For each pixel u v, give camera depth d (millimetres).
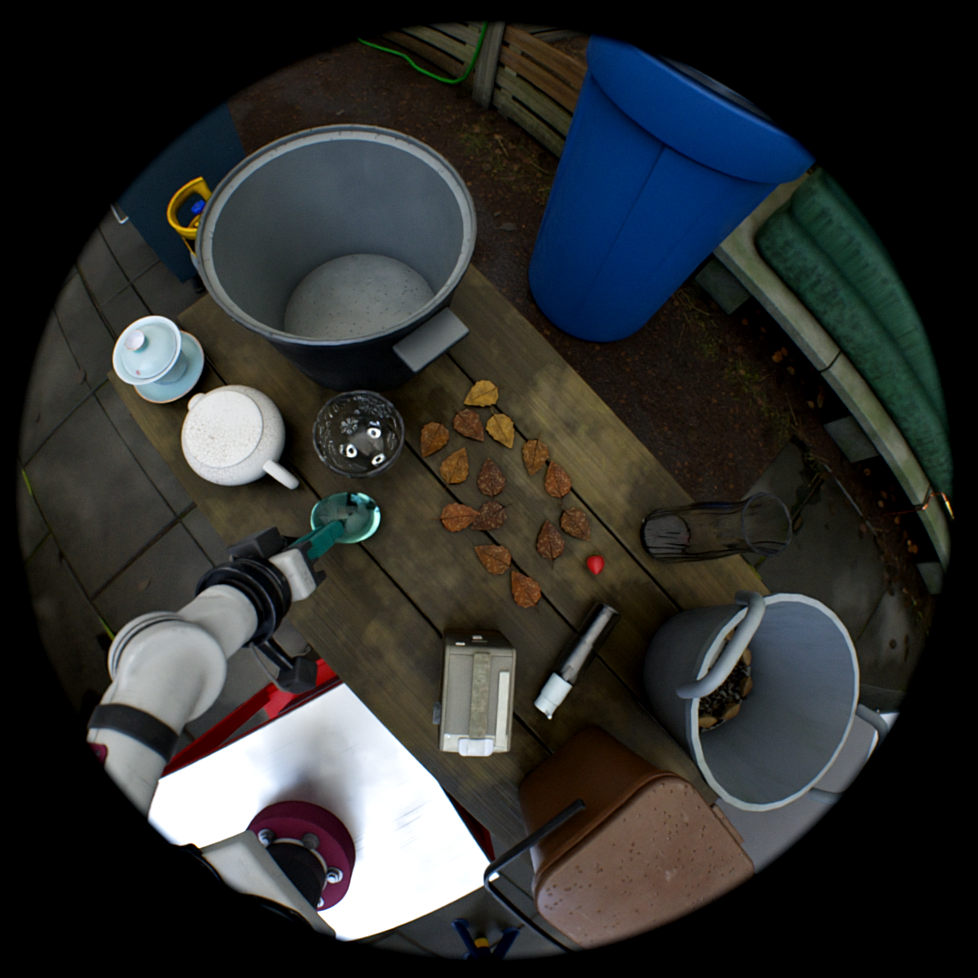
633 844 337
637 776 382
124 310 1335
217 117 883
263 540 331
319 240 557
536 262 1397
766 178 724
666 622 572
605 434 615
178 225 952
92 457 1243
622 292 1203
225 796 521
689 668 432
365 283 600
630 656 566
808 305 1379
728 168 713
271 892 354
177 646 215
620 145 818
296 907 359
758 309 1678
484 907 1169
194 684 216
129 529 1227
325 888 477
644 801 345
